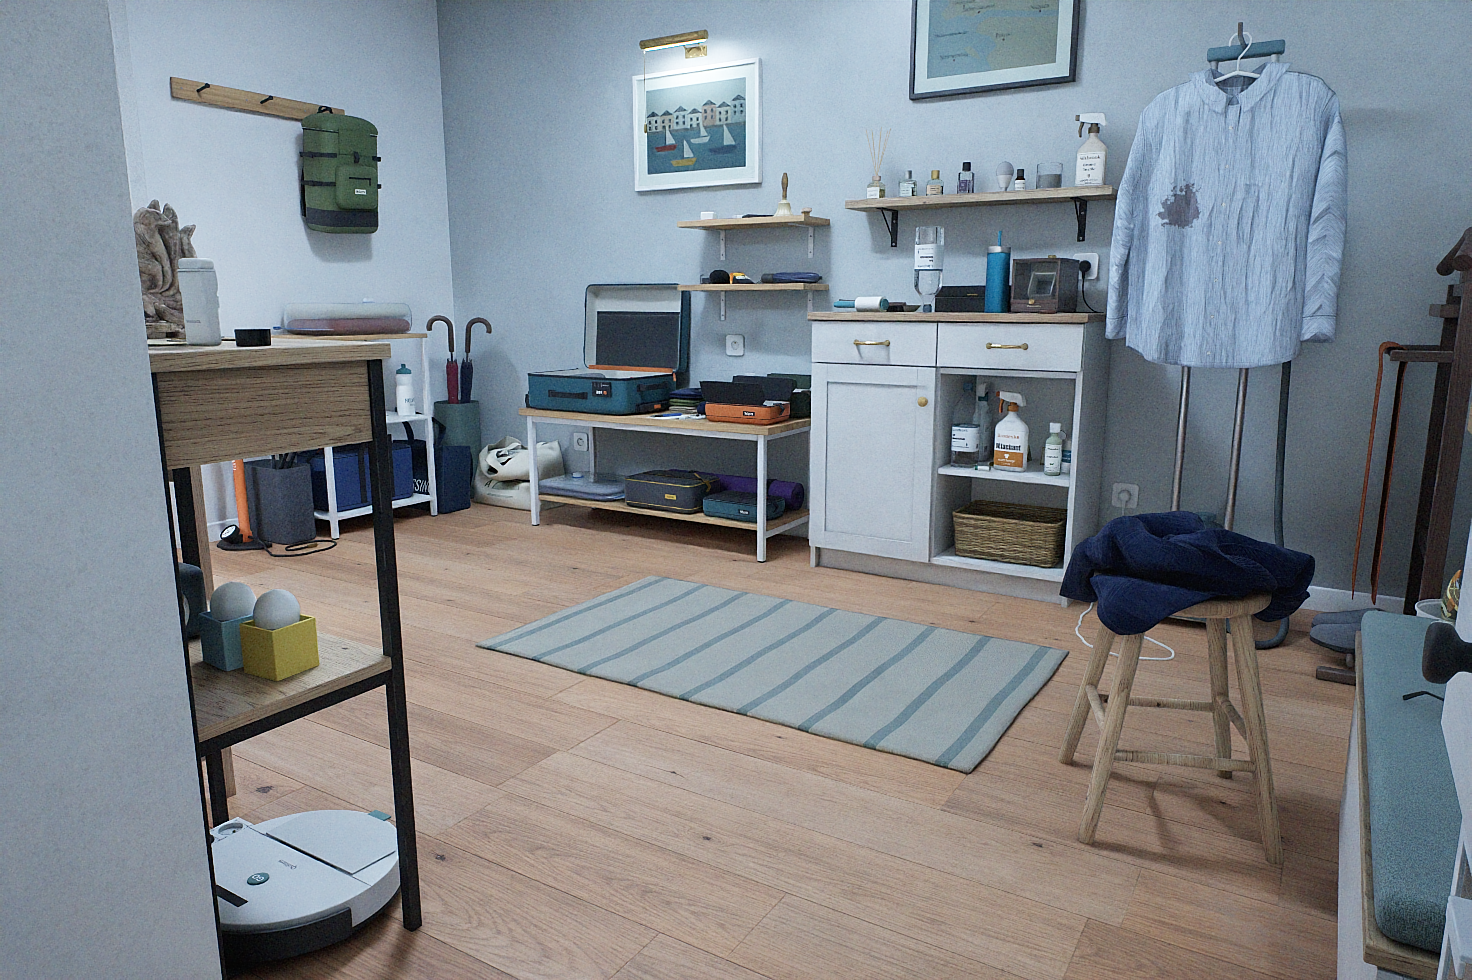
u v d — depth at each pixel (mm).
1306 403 2908
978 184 3311
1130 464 3201
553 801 1833
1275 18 2791
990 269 3073
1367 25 2682
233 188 3752
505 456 4435
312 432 1230
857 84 3478
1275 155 2481
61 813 962
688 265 3982
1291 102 2452
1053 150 3166
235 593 1322
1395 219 2721
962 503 3406
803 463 3851
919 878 1589
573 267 4302
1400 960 775
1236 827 1745
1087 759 2003
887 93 3425
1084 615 2924
